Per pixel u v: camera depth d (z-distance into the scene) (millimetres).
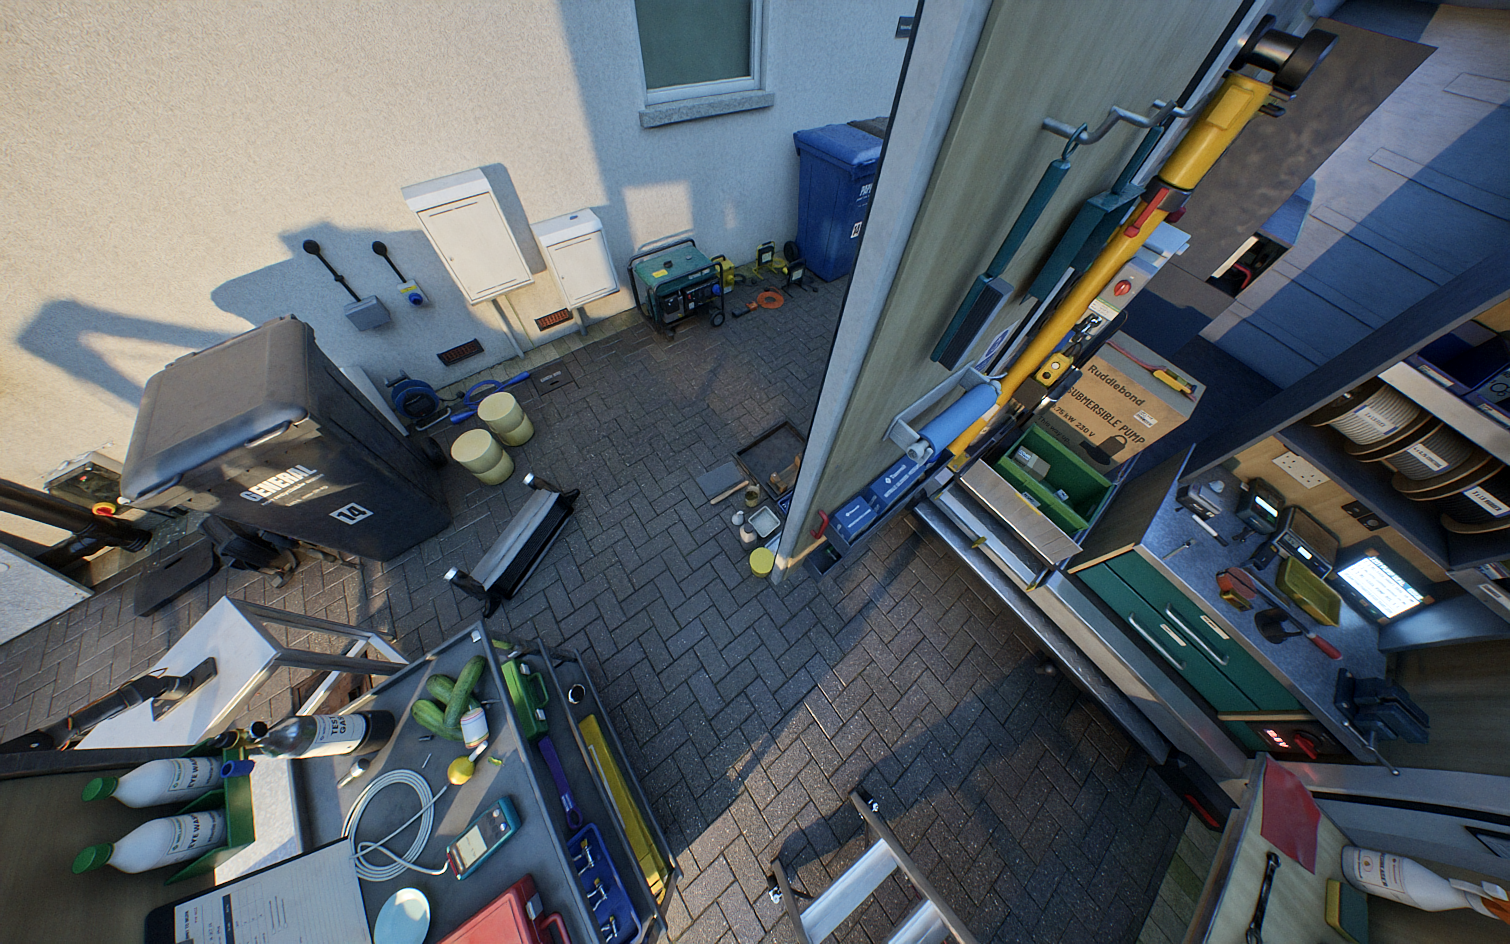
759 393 2624
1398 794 722
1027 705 1670
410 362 2274
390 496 1600
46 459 1396
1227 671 1077
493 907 638
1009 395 1304
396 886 686
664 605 1836
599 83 1927
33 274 1100
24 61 866
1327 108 1043
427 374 2388
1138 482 1540
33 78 889
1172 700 1185
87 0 870
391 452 1676
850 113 3045
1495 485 700
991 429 1800
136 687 792
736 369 2741
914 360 564
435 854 720
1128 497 1501
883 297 384
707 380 2666
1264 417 1071
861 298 386
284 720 630
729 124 2519
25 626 1502
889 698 1669
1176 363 2198
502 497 2097
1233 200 1356
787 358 2831
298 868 614
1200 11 361
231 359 1205
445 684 856
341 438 1323
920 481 1138
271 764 810
